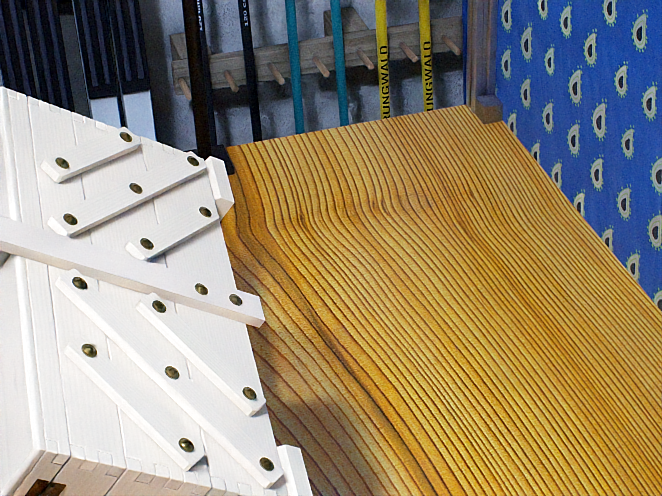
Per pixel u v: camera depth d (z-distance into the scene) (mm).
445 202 1694
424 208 1685
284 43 2197
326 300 1541
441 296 1539
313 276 1578
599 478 1300
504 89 1824
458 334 1483
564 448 1335
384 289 1553
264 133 2393
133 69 2046
